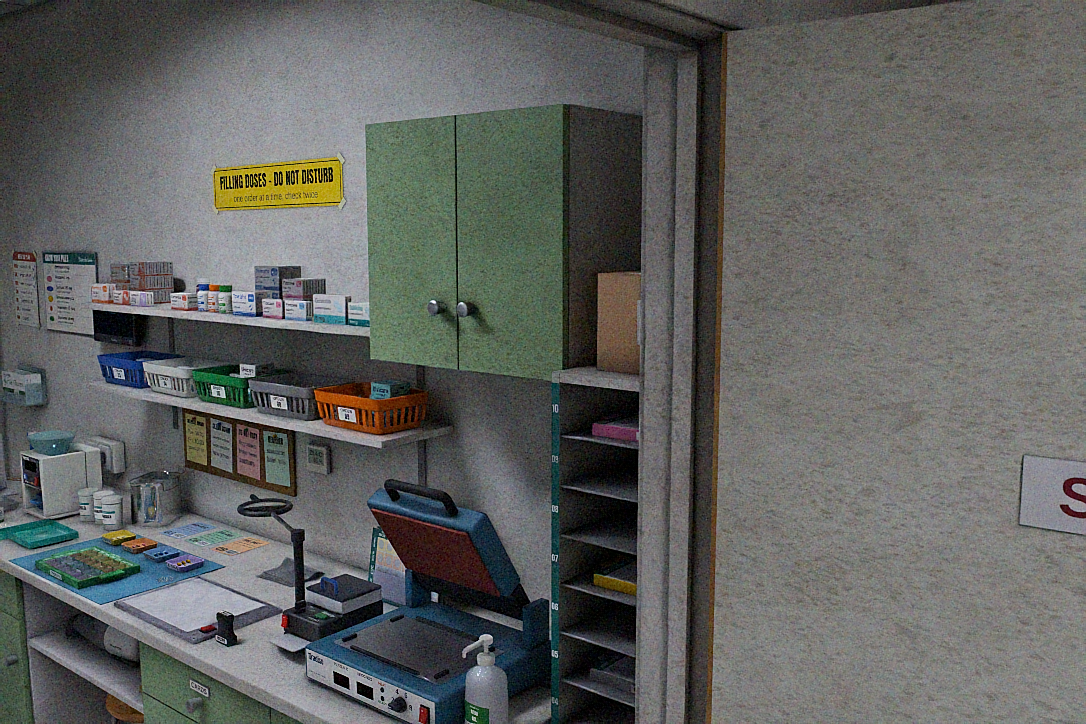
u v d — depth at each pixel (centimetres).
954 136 95.2
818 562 108.4
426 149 200.8
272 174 282.4
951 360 97.6
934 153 96.4
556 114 179.1
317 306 242.9
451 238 199.0
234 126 292.2
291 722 200.3
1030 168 91.4
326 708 193.9
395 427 237.0
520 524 236.0
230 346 305.2
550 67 216.3
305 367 282.4
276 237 284.8
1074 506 91.9
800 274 106.1
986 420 96.2
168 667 230.1
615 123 191.0
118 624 239.5
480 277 195.1
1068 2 88.0
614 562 187.6
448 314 201.7
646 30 105.8
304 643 216.7
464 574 202.3
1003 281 93.9
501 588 198.5
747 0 111.6
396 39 245.5
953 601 99.9
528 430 231.3
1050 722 95.4
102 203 346.7
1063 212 90.1
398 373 257.7
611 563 187.0
